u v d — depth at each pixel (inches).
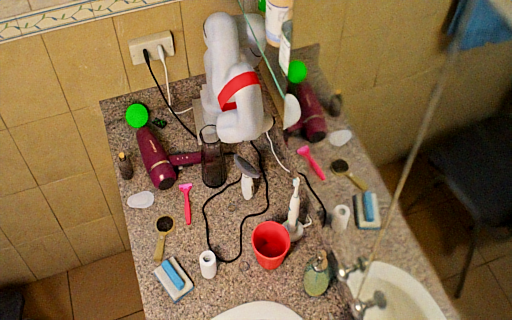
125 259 94.57
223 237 59.96
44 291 91.07
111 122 69.13
